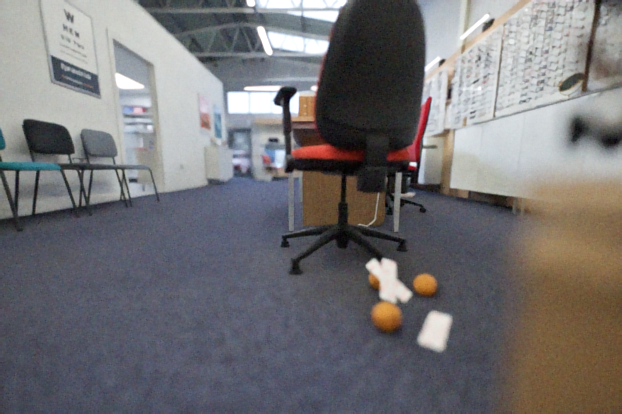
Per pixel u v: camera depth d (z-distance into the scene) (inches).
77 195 116.14
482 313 31.37
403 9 34.04
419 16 35.22
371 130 37.75
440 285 38.84
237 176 475.96
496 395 20.04
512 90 110.88
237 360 23.62
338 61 34.52
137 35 155.56
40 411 18.64
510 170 102.15
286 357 24.01
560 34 89.53
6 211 88.80
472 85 138.57
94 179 125.19
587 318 5.31
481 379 21.56
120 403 19.28
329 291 36.87
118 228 74.74
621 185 6.60
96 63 125.43
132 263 47.47
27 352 24.58
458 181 138.34
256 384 21.01
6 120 89.04
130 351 24.74
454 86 156.09
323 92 36.17
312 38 351.36
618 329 5.02
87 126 121.17
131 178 296.93
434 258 50.48
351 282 39.79
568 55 86.70
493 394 20.13
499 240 63.21
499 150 108.18
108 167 103.93
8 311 31.56
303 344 25.78
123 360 23.58
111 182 135.82
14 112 91.43
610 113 9.28
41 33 100.44
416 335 27.21
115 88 137.58
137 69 227.97
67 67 110.73
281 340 26.37
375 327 28.56
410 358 23.92
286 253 53.22
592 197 7.10
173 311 31.65
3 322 29.32
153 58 171.32
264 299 34.59
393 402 19.42
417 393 20.20
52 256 51.10
